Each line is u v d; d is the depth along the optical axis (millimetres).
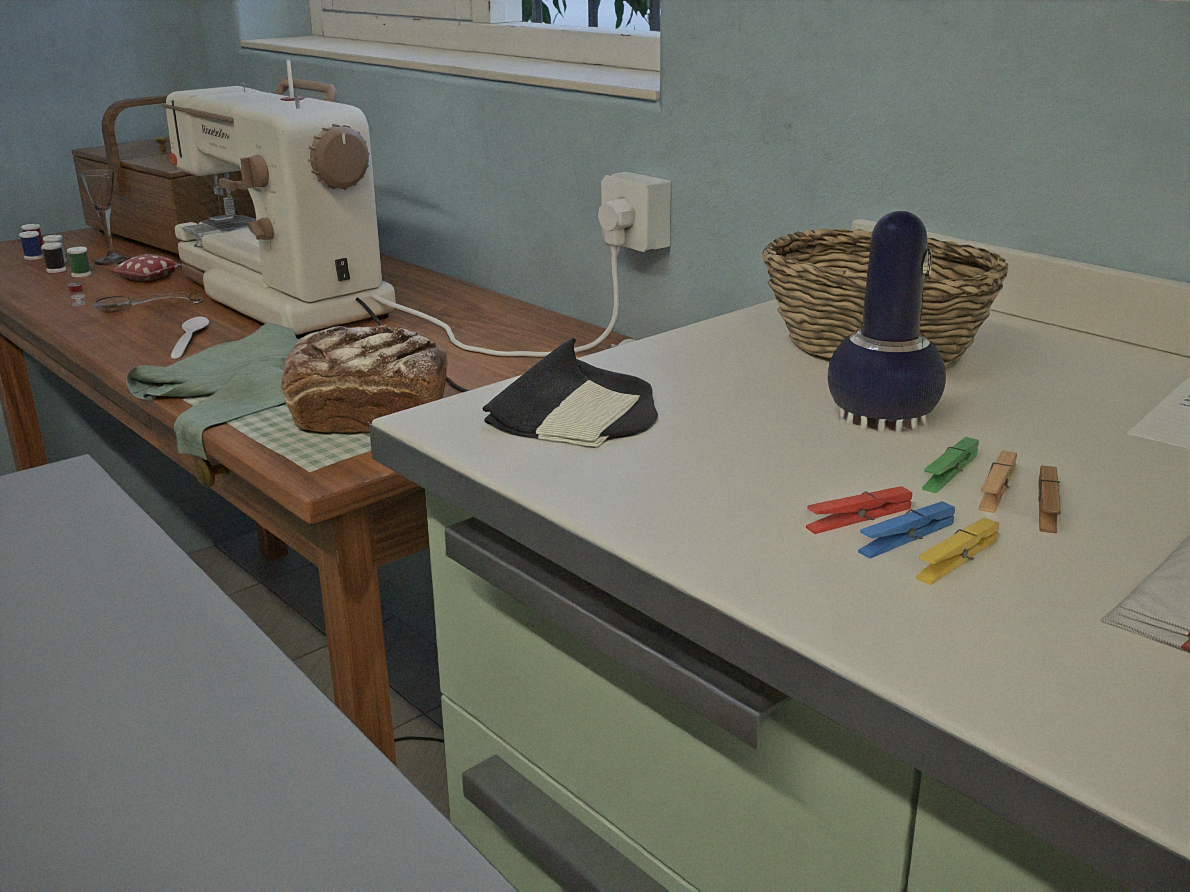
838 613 624
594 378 924
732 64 1293
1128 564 669
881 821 637
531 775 918
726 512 735
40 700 644
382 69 1826
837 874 677
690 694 679
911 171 1160
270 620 2308
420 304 1677
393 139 1851
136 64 2188
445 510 906
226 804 565
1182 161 964
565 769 876
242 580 2452
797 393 923
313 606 2354
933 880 620
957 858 603
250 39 2165
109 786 578
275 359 1389
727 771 728
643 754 793
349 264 1541
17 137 2090
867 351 833
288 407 1227
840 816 661
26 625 715
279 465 1170
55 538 818
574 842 860
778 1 1224
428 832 546
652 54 1585
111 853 535
